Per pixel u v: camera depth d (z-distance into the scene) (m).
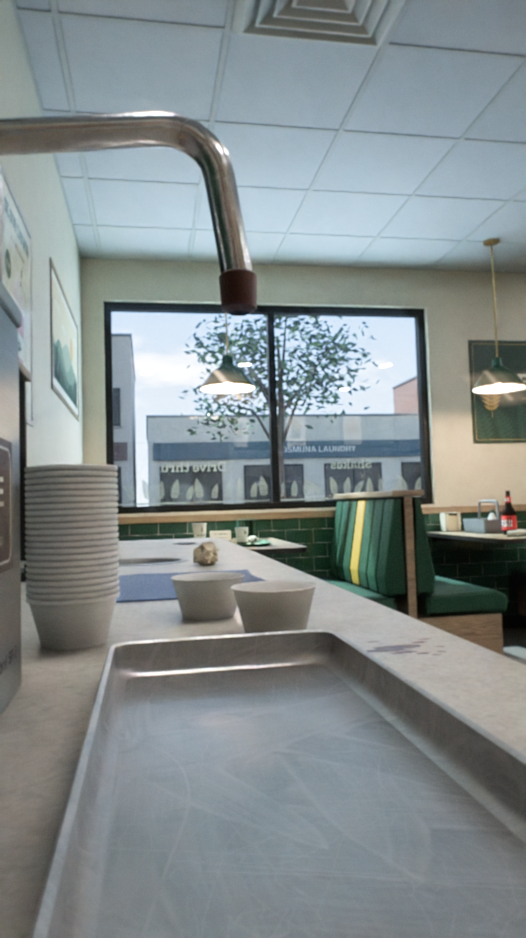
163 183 3.661
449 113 3.081
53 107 2.945
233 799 0.204
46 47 2.562
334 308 5.080
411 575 3.743
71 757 0.251
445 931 0.139
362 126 3.167
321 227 4.318
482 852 0.170
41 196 2.935
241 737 0.258
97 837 0.181
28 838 0.190
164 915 0.147
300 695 0.312
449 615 3.800
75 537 0.441
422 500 5.108
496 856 0.167
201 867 0.166
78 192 3.742
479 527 4.508
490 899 0.150
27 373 1.240
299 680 0.339
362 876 0.160
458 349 5.181
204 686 0.333
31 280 2.581
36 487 0.445
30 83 2.697
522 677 0.343
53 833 0.192
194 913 0.148
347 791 0.208
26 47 2.554
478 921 0.142
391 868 0.163
